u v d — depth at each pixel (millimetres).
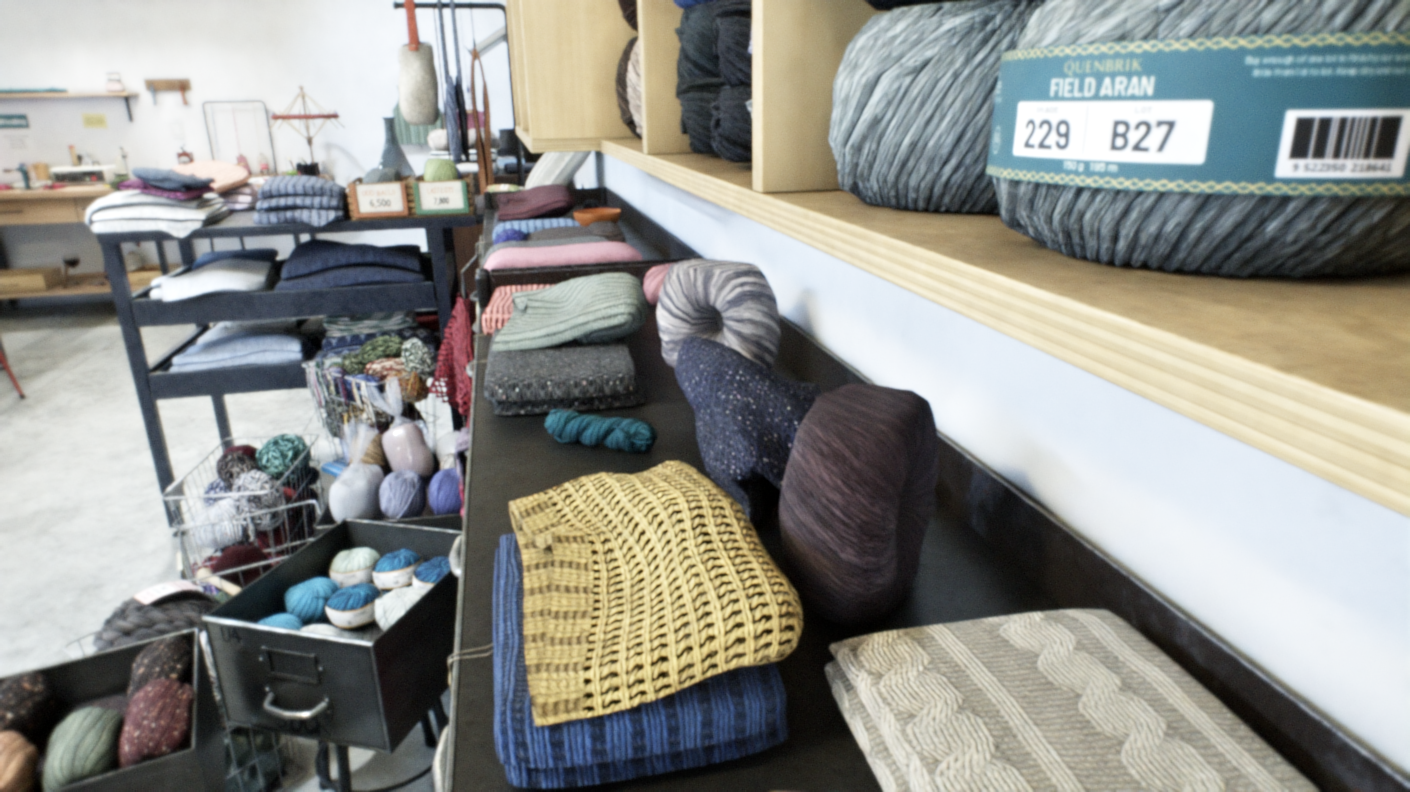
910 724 403
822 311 1013
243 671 1513
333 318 2951
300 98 5928
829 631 558
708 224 1537
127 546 2842
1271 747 422
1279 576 423
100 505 3140
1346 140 226
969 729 398
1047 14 283
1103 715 407
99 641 1718
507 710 430
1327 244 246
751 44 593
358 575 1752
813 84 505
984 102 378
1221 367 190
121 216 2581
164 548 2826
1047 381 595
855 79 415
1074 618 486
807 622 568
